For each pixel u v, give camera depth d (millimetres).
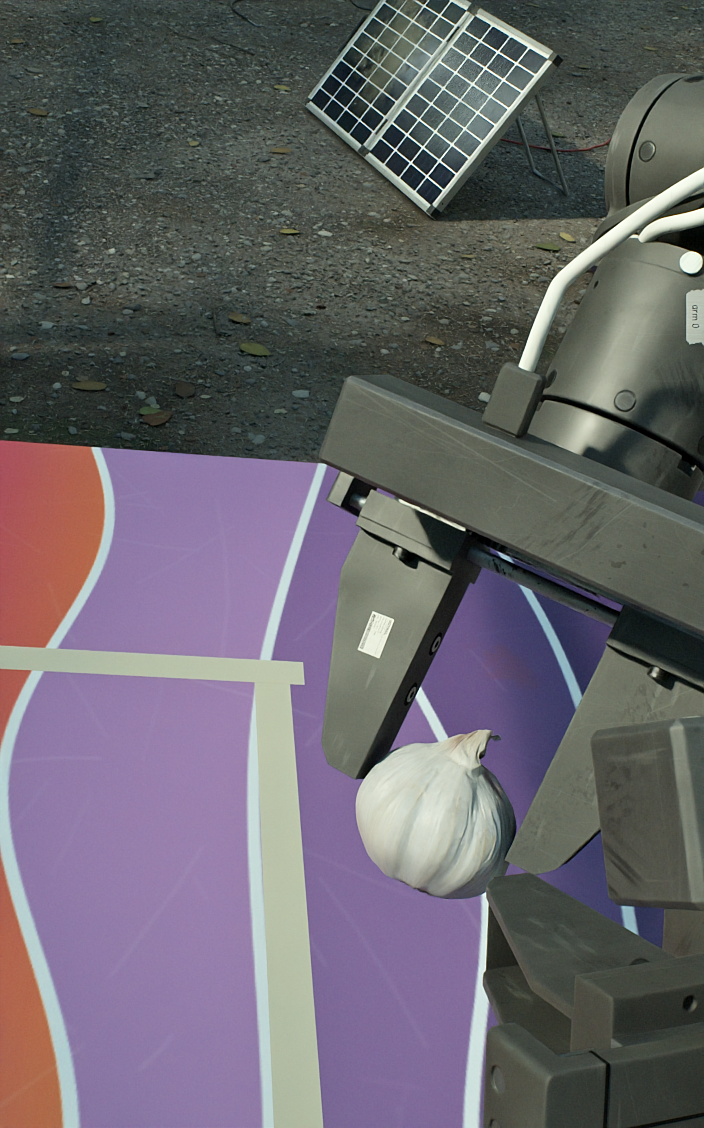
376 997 775
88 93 4718
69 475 1187
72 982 759
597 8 6824
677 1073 238
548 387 419
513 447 359
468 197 4306
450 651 1046
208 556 1112
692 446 402
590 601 415
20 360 3064
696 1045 240
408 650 424
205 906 814
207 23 5672
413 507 449
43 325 3214
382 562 431
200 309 3398
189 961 780
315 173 4316
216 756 921
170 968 775
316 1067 733
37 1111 693
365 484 449
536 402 370
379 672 426
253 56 5351
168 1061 726
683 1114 240
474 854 403
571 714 1002
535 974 273
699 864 213
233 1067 727
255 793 897
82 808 868
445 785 407
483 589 1120
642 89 429
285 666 1007
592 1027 251
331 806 895
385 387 376
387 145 4373
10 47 5055
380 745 433
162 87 4871
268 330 3344
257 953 791
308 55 5458
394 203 4182
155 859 840
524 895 319
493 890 322
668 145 412
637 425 397
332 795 904
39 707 940
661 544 346
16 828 847
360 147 4471
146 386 3037
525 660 1048
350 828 881
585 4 6869
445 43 4355
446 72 4295
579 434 402
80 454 1218
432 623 426
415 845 403
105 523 1133
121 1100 704
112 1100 703
